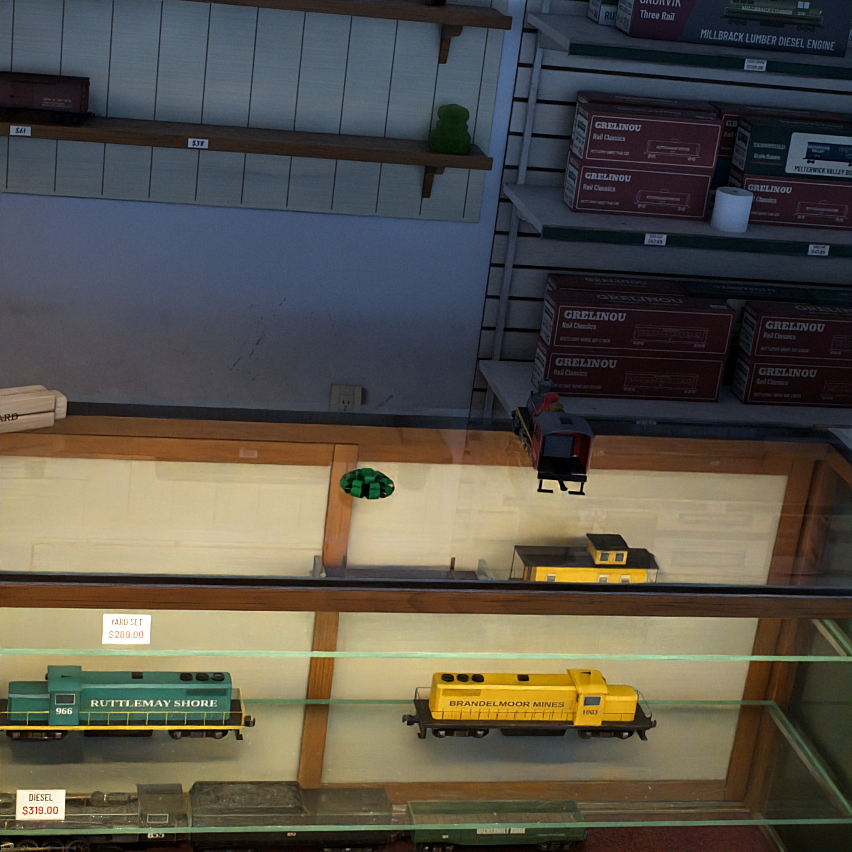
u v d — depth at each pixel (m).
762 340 4.069
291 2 3.648
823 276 4.297
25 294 3.939
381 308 4.118
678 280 4.225
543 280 4.157
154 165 3.878
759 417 4.049
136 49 3.778
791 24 3.784
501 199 4.070
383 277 4.091
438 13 3.716
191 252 3.979
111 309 3.991
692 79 4.054
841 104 4.141
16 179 3.830
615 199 3.870
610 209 3.877
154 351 4.047
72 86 3.668
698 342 4.039
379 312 4.120
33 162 3.823
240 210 3.965
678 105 3.963
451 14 3.722
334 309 4.096
